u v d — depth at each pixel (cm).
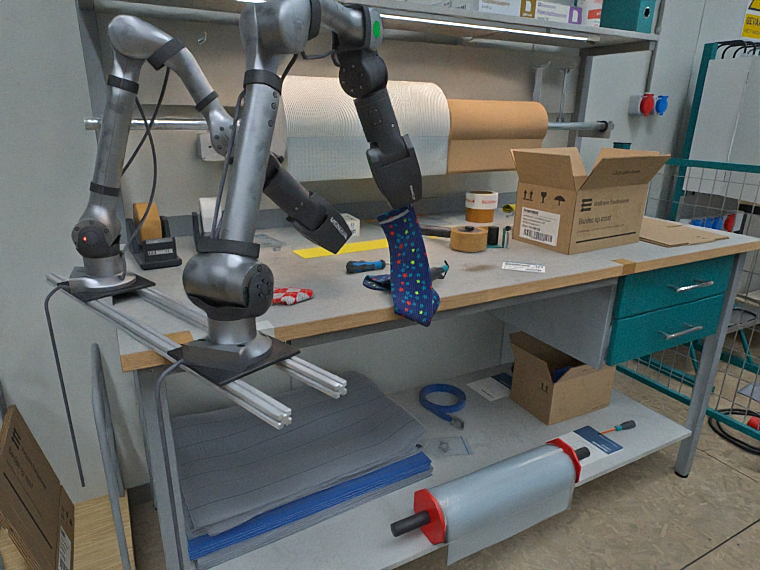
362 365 199.0
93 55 124.6
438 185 191.2
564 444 152.2
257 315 67.7
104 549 144.4
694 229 165.5
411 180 96.4
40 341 143.2
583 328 147.9
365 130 93.9
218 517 124.4
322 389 67.5
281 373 182.9
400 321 105.5
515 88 190.2
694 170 235.1
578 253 138.5
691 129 234.6
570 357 209.6
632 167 134.2
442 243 146.5
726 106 219.6
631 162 131.9
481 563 151.1
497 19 144.1
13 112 125.6
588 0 168.3
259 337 72.7
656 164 138.9
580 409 189.3
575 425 184.5
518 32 164.2
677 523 167.3
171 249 118.8
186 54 90.7
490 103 165.2
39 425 149.6
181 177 148.1
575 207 132.3
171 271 117.0
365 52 86.9
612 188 138.0
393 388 210.0
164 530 92.7
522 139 172.1
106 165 92.0
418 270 101.2
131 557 141.9
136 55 87.2
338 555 128.7
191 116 144.7
